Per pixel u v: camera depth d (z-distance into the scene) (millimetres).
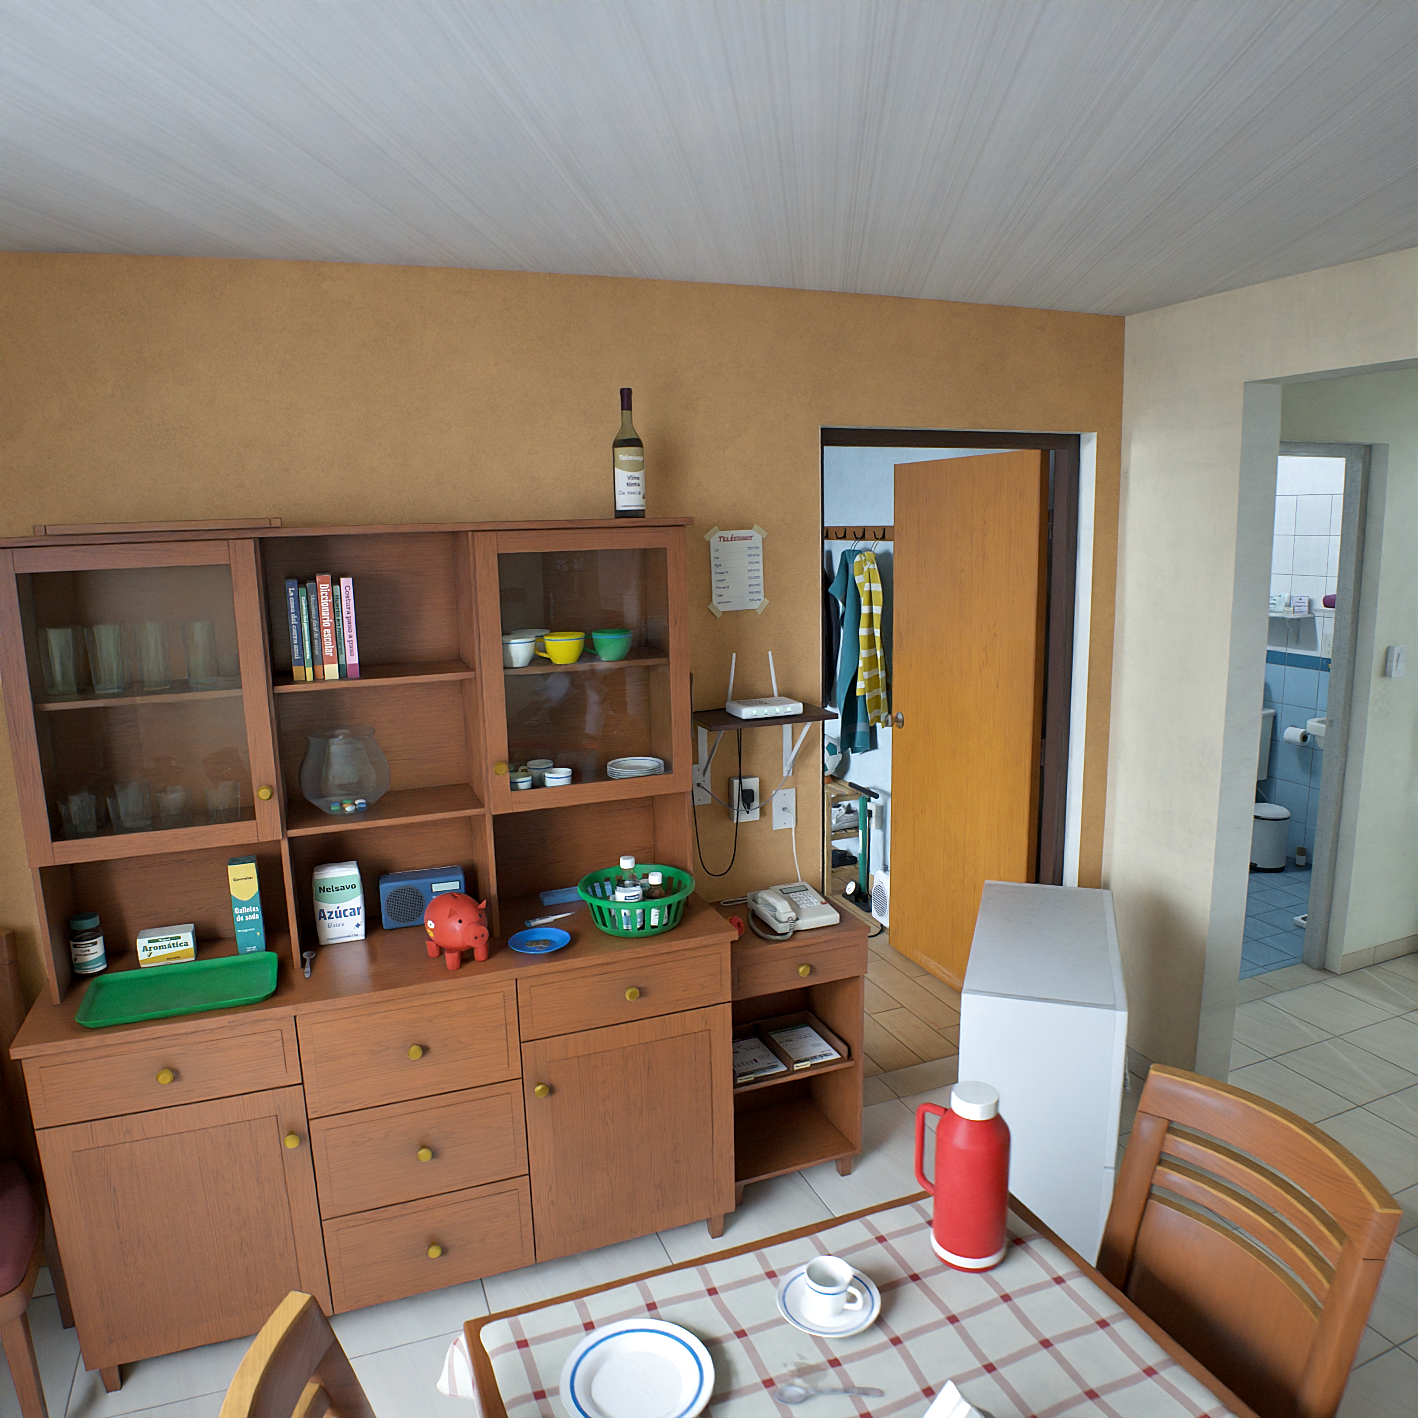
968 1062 2263
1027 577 3308
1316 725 4704
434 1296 2377
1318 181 1778
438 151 1602
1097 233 2145
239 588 2027
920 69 1342
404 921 2415
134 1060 1950
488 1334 1307
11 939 2137
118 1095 1948
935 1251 1437
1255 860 5113
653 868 2545
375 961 2241
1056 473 3203
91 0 1072
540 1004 2244
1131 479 3092
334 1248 2161
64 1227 1948
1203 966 2984
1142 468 3046
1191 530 2896
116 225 1891
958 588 3668
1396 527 3644
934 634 3836
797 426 2714
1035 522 3246
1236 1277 1390
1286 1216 1332
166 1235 2023
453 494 2422
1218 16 1179
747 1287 1391
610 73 1338
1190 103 1446
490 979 2179
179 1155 2009
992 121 1525
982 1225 1384
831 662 5183
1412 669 3803
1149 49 1273
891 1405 1186
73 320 2077
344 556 2343
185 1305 2059
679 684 2407
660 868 2539
